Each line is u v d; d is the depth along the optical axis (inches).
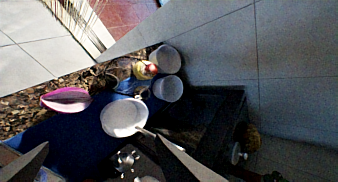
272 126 17.47
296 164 14.59
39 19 31.32
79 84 10.30
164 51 16.89
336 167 13.08
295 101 13.12
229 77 15.77
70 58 36.52
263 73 12.97
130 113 13.75
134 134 13.17
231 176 10.50
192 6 12.27
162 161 3.08
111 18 44.81
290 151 16.07
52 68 33.68
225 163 8.92
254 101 16.19
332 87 10.45
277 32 9.99
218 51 14.11
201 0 11.45
